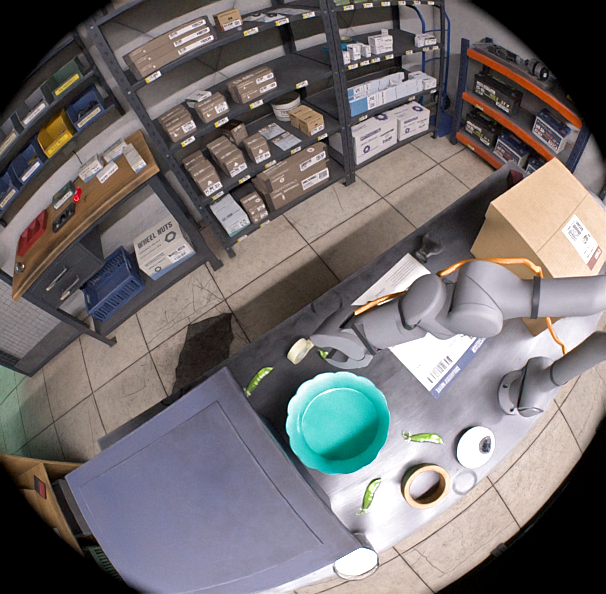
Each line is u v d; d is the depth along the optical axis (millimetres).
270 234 1975
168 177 1739
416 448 546
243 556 312
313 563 295
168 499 369
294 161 1672
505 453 480
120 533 340
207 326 1787
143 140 1277
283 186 1770
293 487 358
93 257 1302
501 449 488
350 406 615
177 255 1756
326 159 1782
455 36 1505
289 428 523
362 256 1781
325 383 594
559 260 445
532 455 1054
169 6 872
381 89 1532
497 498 1012
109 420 1627
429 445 542
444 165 1973
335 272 1771
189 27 778
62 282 1264
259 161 1540
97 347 1883
